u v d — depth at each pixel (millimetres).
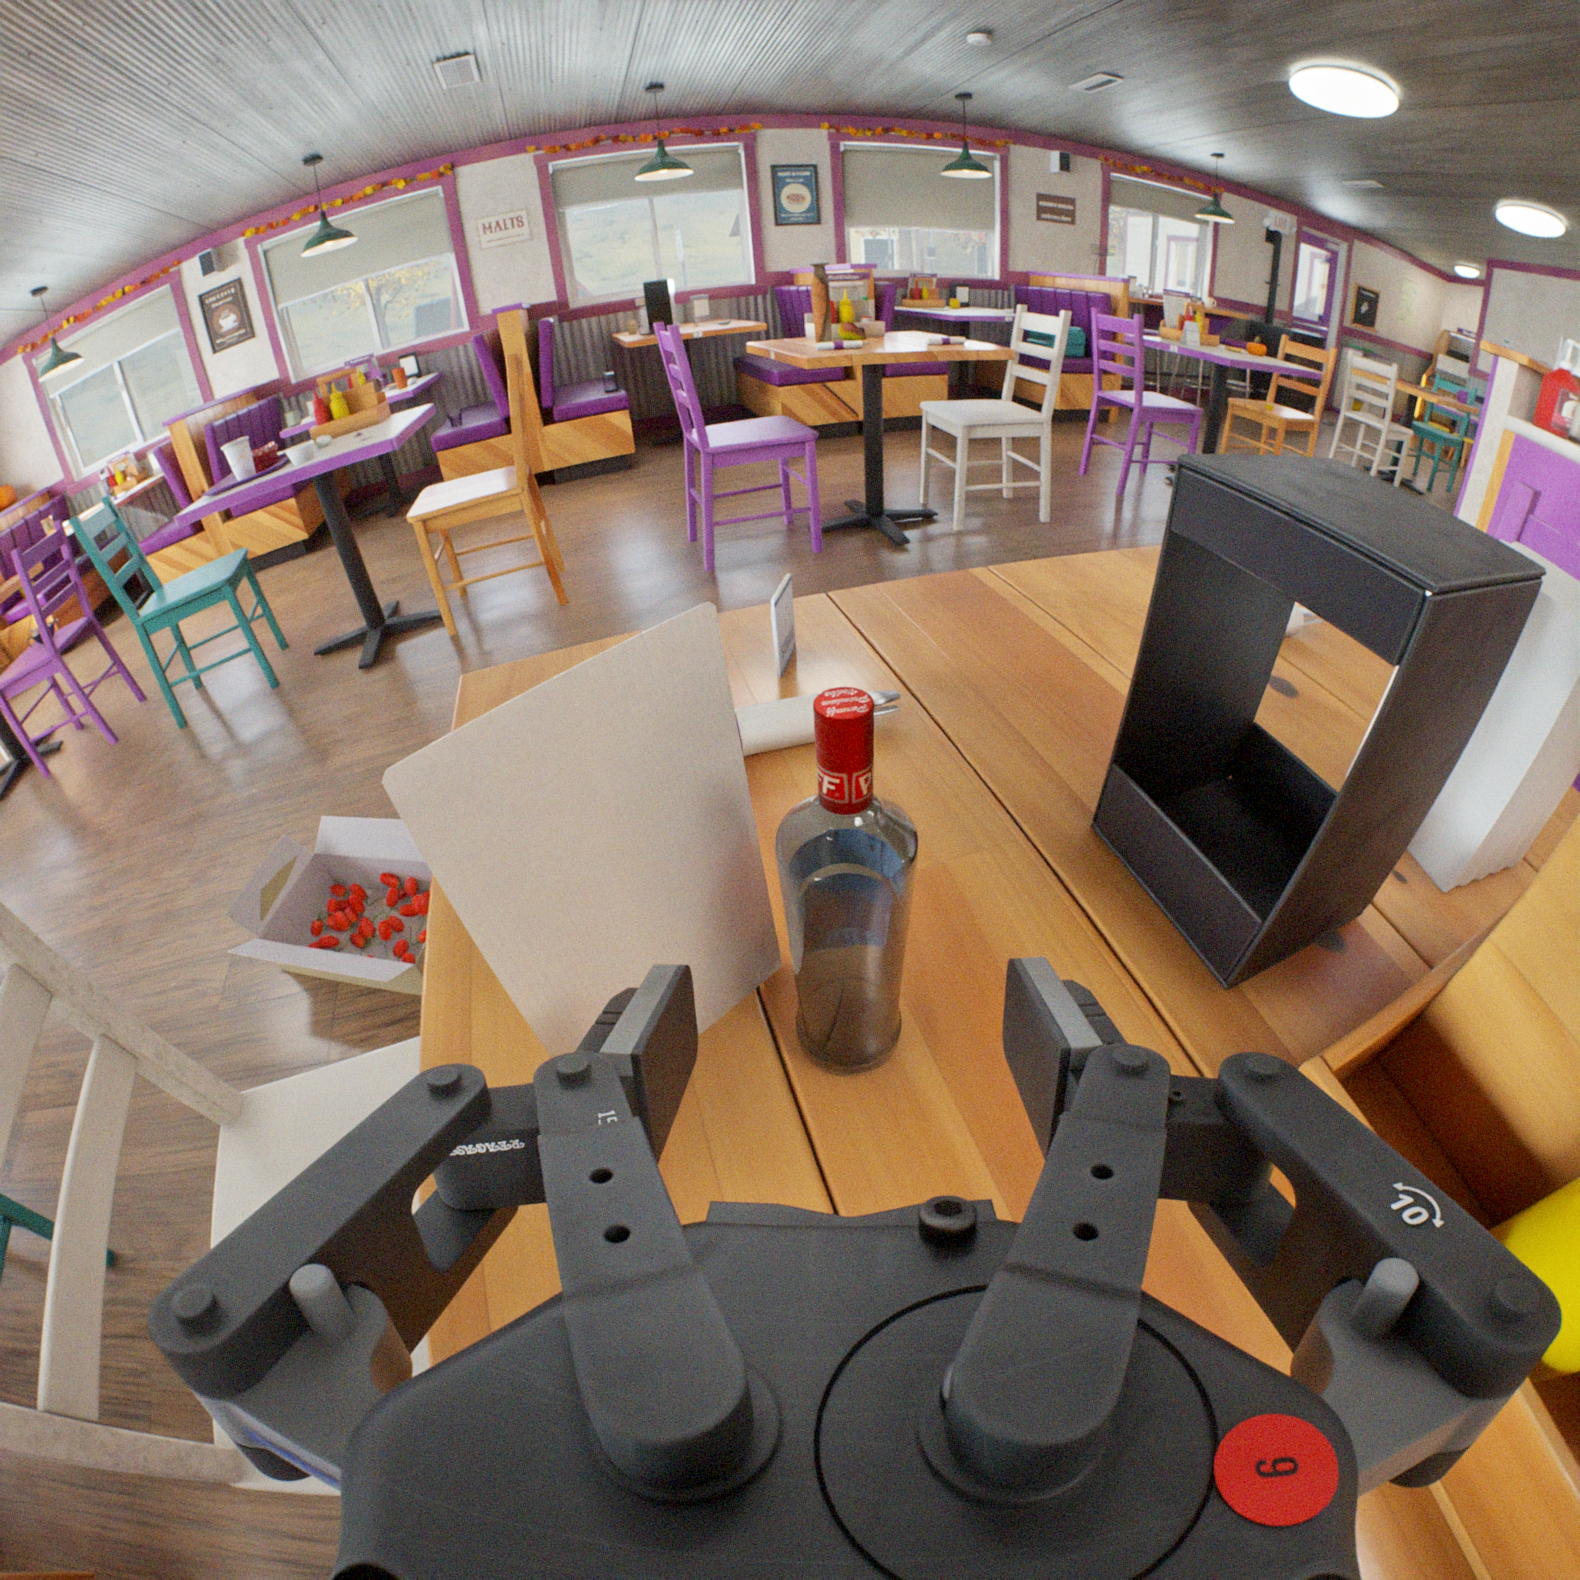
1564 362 921
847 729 160
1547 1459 63
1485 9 774
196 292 2888
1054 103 3051
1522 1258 104
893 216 4038
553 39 1931
